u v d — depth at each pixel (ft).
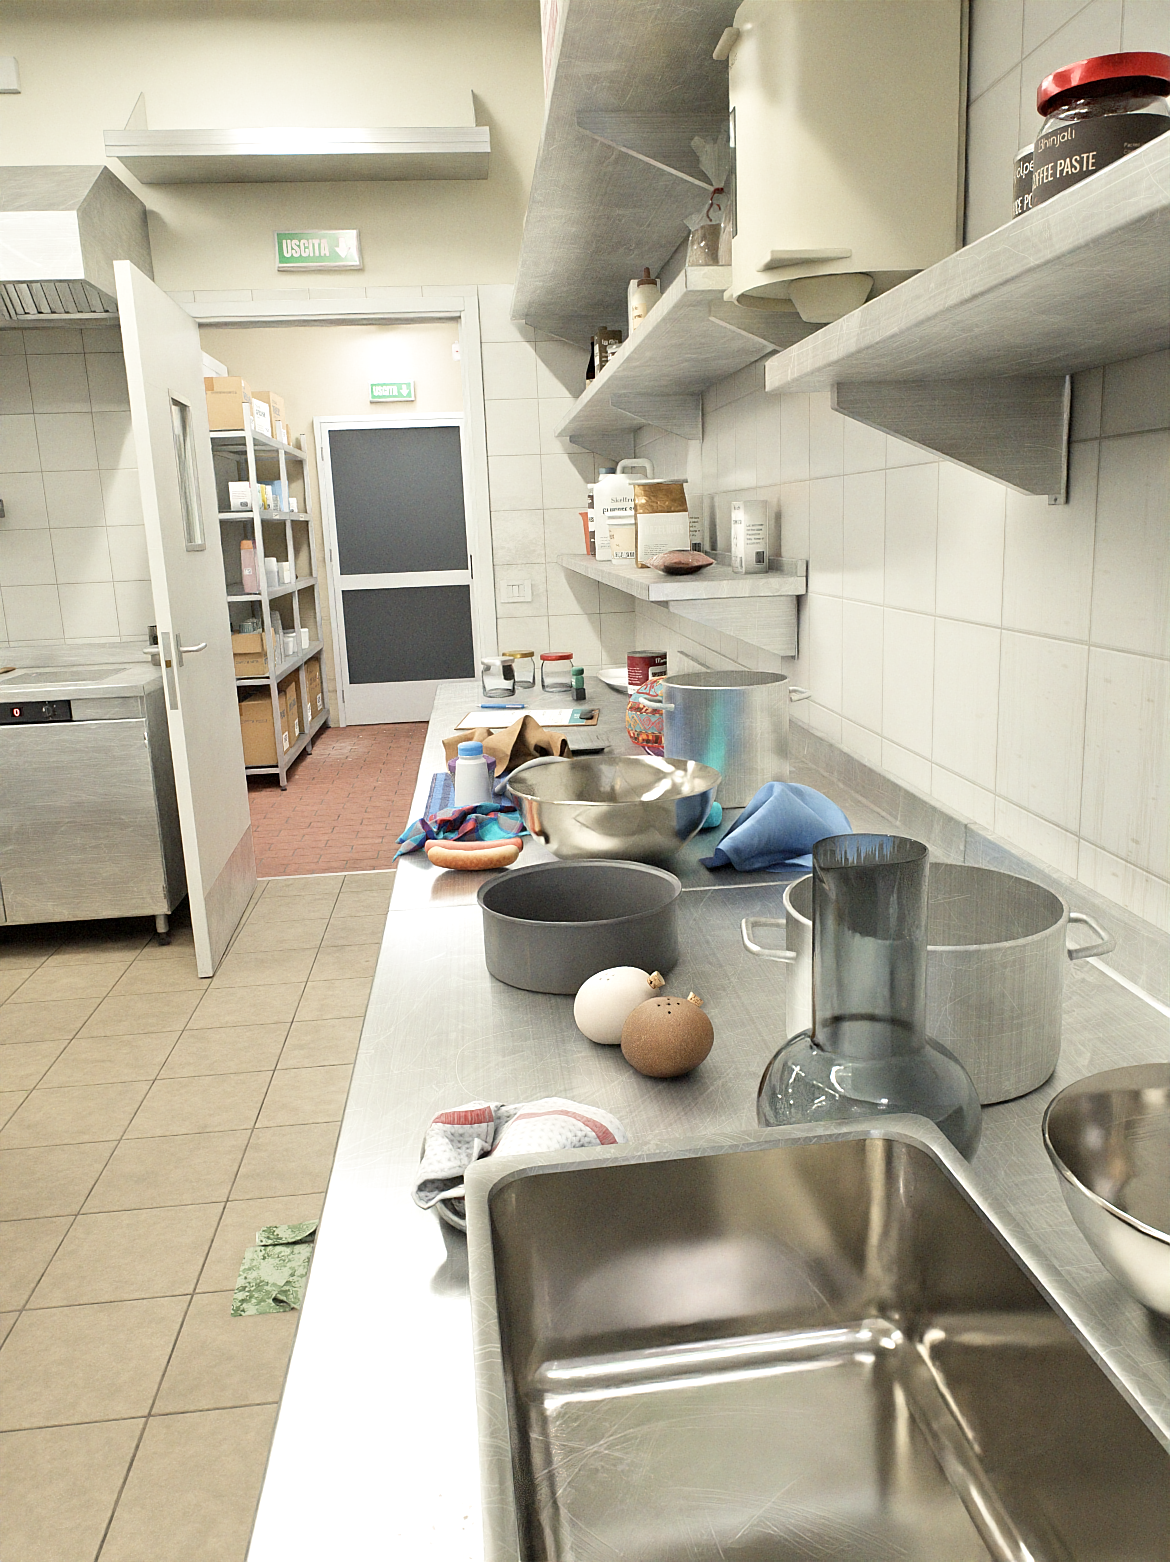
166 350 11.735
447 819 5.423
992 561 4.513
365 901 14.206
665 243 10.233
